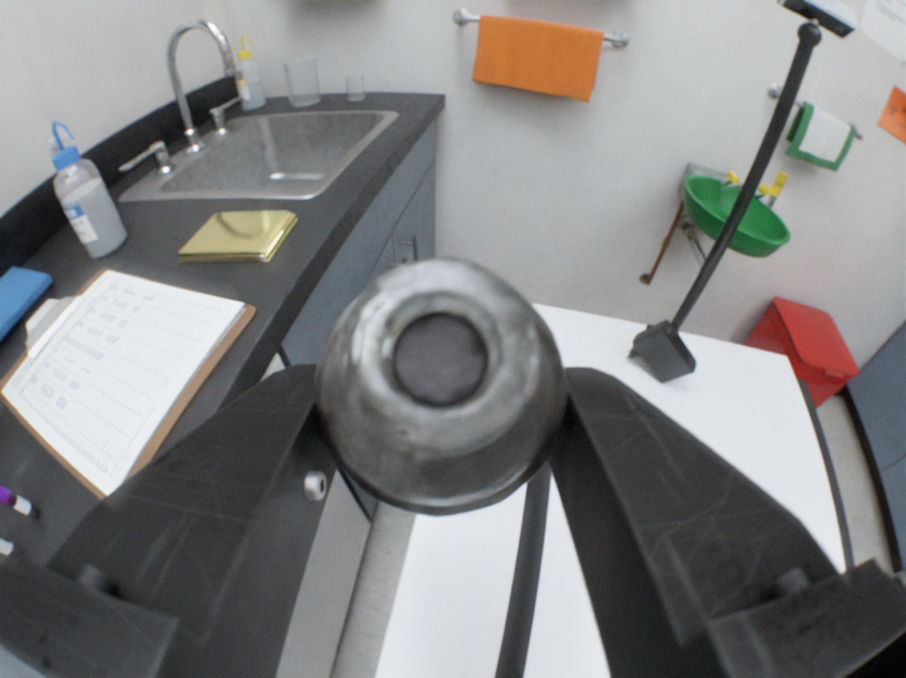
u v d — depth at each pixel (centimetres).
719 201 85.4
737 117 74.9
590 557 6.5
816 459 43.5
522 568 36.7
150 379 28.9
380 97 86.6
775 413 49.2
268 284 38.1
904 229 73.9
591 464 6.9
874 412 110.9
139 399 27.5
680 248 110.5
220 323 33.1
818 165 69.0
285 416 7.4
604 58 74.6
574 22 69.5
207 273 39.3
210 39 73.1
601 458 6.5
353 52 83.5
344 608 79.2
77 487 22.1
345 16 75.7
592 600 6.1
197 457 6.1
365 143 63.1
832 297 104.5
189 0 59.9
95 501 21.7
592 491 6.7
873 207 74.9
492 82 79.0
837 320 110.8
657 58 70.8
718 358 56.3
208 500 5.2
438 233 126.3
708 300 122.6
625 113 84.1
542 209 112.1
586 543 6.8
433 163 102.9
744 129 76.6
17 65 28.9
